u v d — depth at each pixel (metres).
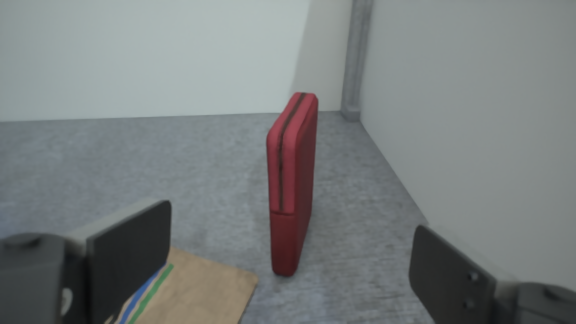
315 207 0.410
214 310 0.273
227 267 0.321
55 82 0.589
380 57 0.515
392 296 0.299
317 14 0.569
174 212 0.399
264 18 0.563
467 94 0.301
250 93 0.644
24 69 0.569
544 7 0.216
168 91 0.623
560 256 0.213
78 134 0.581
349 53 0.595
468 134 0.303
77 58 0.568
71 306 0.058
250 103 0.657
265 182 0.457
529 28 0.229
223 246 0.351
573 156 0.201
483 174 0.285
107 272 0.066
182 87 0.621
